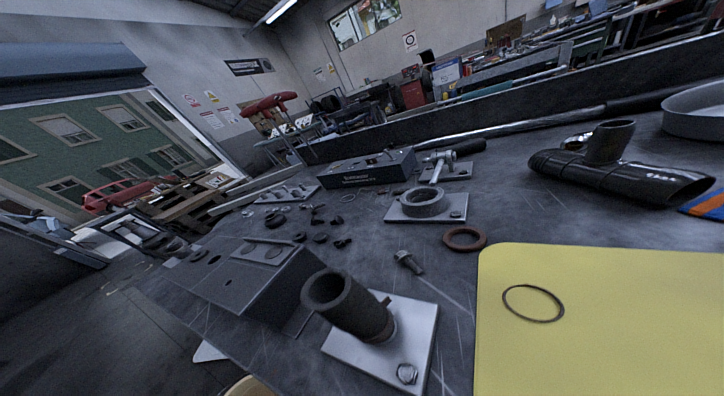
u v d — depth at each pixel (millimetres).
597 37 2354
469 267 161
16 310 2564
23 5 2646
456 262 169
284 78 6023
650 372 88
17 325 2284
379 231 239
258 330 177
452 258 173
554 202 189
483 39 4465
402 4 4469
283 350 154
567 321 112
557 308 119
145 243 290
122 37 3360
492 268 153
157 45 3715
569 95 309
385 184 345
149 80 3541
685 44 240
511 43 2895
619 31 3545
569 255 142
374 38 5105
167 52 3829
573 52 2505
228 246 239
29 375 1469
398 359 118
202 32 4308
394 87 5828
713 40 232
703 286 106
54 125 9657
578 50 2479
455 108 376
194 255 241
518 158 275
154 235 293
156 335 1383
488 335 119
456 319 132
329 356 139
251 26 5210
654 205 154
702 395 80
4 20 2539
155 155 12443
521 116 351
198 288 184
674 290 108
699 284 107
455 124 398
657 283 113
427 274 168
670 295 107
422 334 125
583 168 180
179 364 1121
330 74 6150
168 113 13146
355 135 497
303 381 131
